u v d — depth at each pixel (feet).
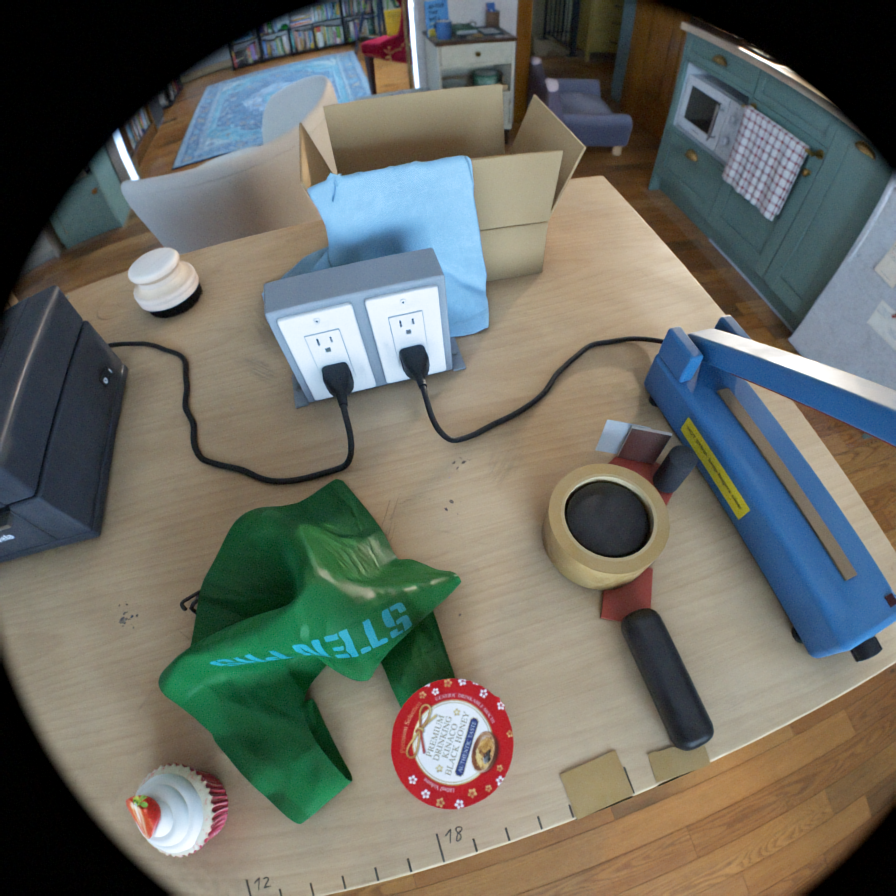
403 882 3.158
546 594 1.309
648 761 1.099
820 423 5.300
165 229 4.632
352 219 1.479
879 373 4.640
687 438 1.486
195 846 0.879
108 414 1.522
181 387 1.680
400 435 1.572
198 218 4.457
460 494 1.463
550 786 1.074
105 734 1.089
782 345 5.939
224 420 1.601
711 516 1.432
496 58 7.110
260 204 4.578
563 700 1.173
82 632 1.223
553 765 1.097
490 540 1.387
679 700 1.081
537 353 1.764
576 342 1.795
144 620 1.251
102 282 2.035
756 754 3.593
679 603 1.297
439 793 0.770
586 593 1.311
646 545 1.204
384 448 1.546
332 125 1.785
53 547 1.322
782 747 3.611
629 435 1.407
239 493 1.458
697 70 5.947
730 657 1.222
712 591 1.314
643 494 1.278
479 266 1.813
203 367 1.729
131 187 4.171
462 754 0.802
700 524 1.418
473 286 1.875
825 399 1.006
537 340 1.798
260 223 4.781
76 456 1.308
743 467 1.300
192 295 1.886
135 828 0.976
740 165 5.520
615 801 1.053
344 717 1.146
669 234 7.138
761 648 1.232
